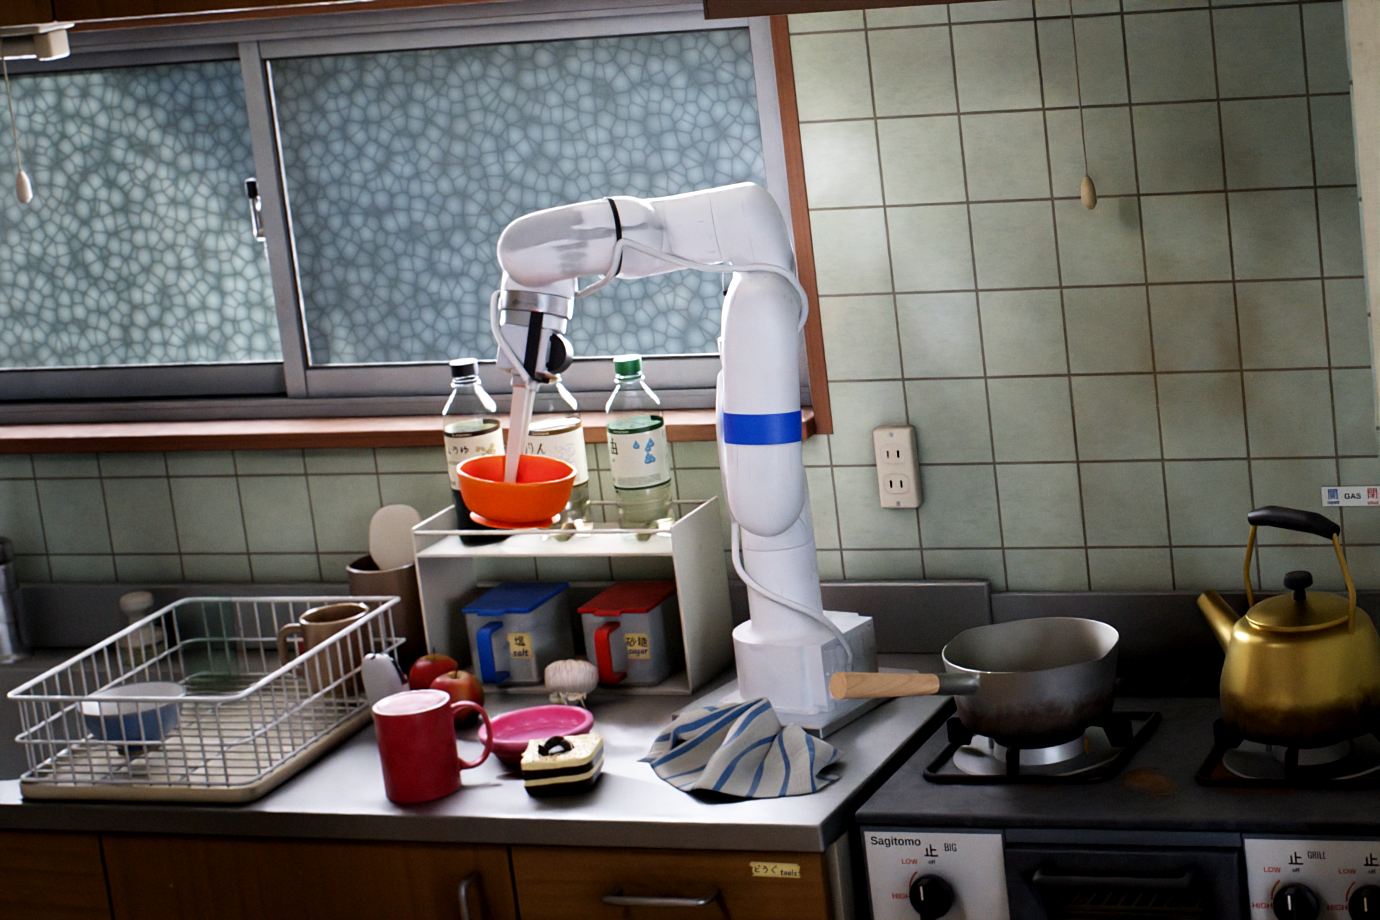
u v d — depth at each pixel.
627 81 3.638
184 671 3.790
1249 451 3.433
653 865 3.126
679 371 3.683
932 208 3.481
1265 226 3.375
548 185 3.696
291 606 3.624
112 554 3.897
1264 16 3.327
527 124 3.688
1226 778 3.053
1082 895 3.151
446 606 3.629
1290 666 3.034
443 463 3.730
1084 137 3.413
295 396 3.841
